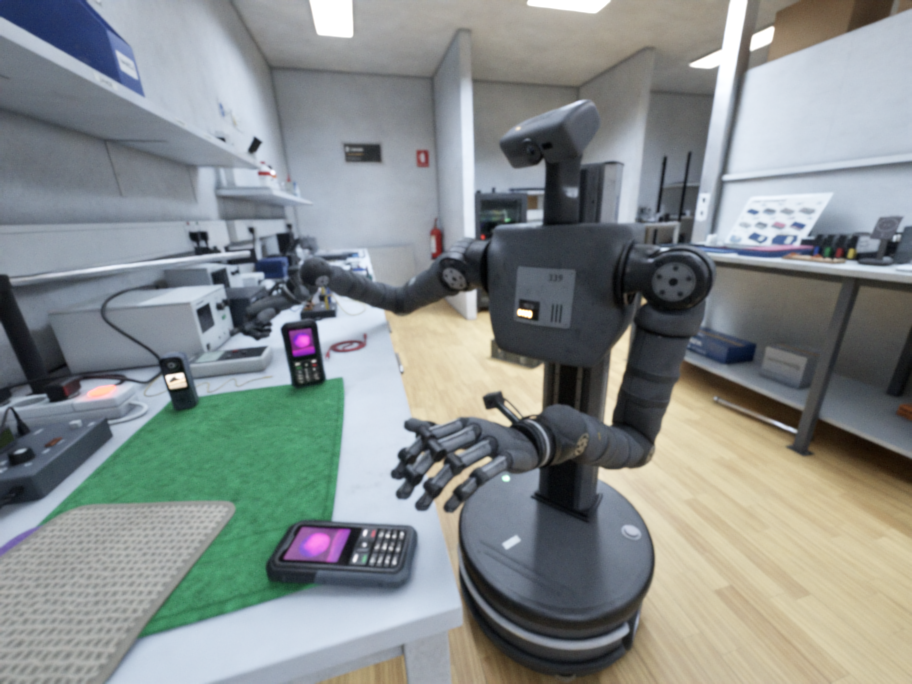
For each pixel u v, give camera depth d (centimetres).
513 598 83.9
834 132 195.8
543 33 329.1
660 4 288.4
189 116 173.9
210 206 186.0
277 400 66.2
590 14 299.8
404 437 54.7
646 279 61.4
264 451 51.7
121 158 118.8
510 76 429.9
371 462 49.3
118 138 110.5
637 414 68.0
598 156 450.4
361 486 45.0
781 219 213.1
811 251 175.6
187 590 32.6
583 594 84.1
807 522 133.4
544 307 72.8
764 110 227.2
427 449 33.9
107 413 61.6
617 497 112.0
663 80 459.4
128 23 132.1
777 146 222.5
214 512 40.5
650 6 290.8
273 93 388.2
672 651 95.8
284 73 388.0
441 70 386.9
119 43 79.5
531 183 493.6
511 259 76.9
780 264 165.8
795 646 96.2
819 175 204.2
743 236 229.9
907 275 127.6
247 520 39.9
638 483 154.6
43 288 84.6
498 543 97.6
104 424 55.5
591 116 61.2
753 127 234.4
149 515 40.3
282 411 62.3
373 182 441.9
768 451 172.4
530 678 91.1
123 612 30.4
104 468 49.2
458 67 329.9
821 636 98.3
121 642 28.3
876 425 155.3
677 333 61.2
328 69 394.4
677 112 518.7
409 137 437.7
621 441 61.2
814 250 173.2
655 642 97.9
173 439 55.3
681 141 533.8
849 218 193.8
